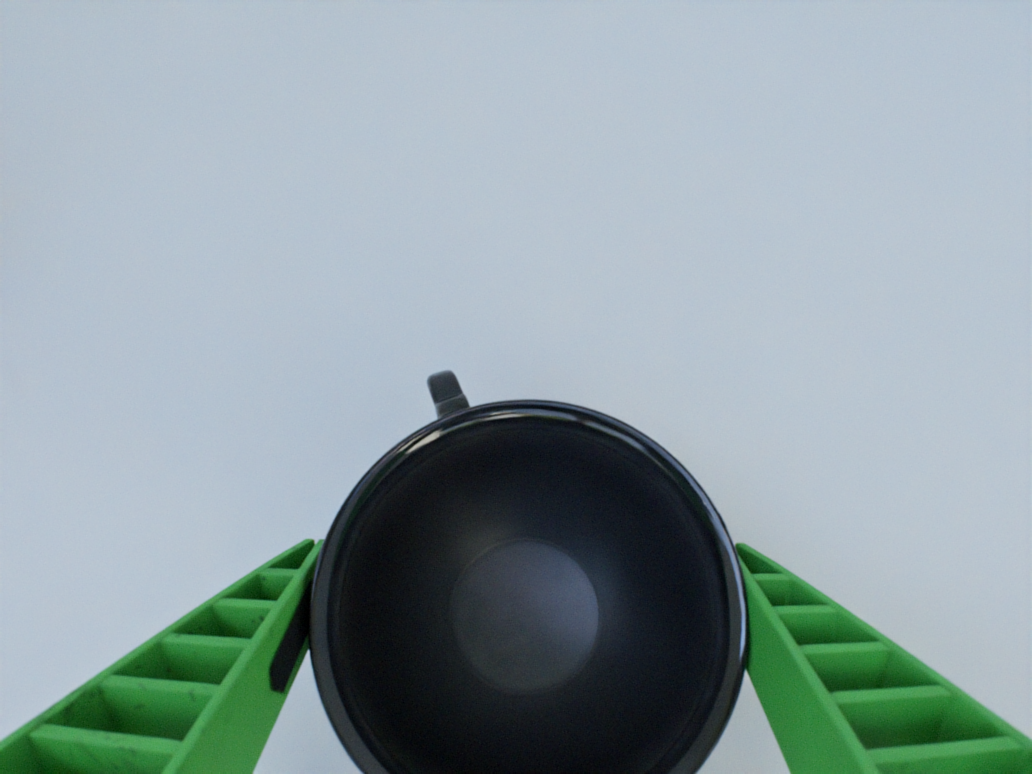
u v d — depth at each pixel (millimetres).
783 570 110
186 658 89
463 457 127
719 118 196
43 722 70
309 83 202
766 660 96
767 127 195
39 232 179
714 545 110
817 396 159
